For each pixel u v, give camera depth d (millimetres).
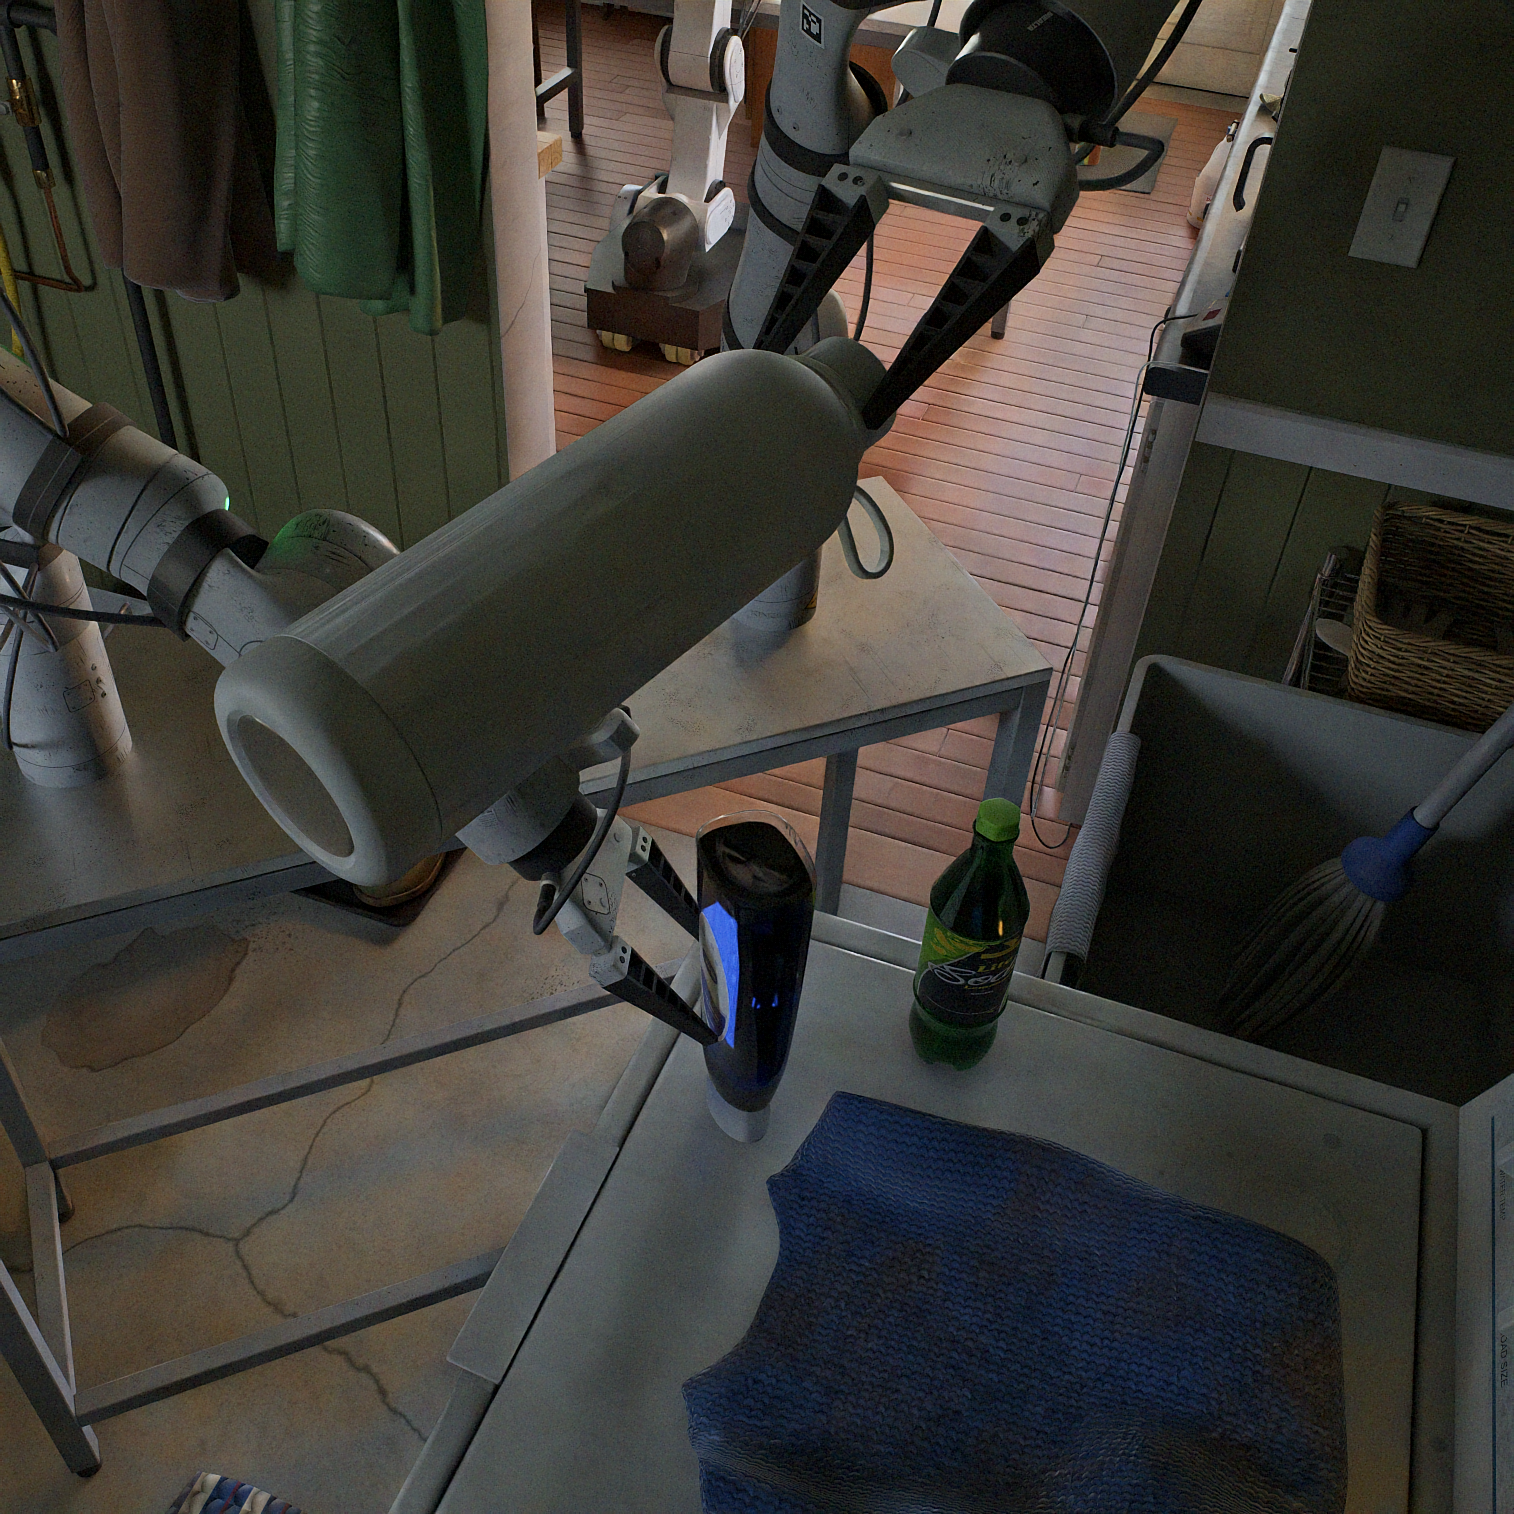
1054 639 2973
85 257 2197
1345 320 1634
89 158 1901
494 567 475
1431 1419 881
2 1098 1748
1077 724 2306
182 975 2238
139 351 2274
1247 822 1602
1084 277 4258
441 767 454
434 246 1874
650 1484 826
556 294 4001
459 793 464
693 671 1435
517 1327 889
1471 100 1464
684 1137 993
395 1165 2018
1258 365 1697
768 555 540
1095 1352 869
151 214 1850
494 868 2433
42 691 1206
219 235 1927
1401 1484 847
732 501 521
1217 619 1915
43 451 713
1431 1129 1035
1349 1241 961
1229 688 1507
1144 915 1687
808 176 1083
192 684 1383
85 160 1904
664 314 3631
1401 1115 1042
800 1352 875
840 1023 1070
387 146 1779
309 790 459
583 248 4227
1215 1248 865
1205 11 5347
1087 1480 801
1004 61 603
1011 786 1565
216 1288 1875
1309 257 1606
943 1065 1047
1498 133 1474
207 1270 1892
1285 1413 833
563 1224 940
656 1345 886
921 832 2547
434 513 2269
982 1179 916
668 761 1340
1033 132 602
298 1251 1918
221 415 2297
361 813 442
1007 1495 808
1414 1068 1547
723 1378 862
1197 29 5392
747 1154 986
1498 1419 846
